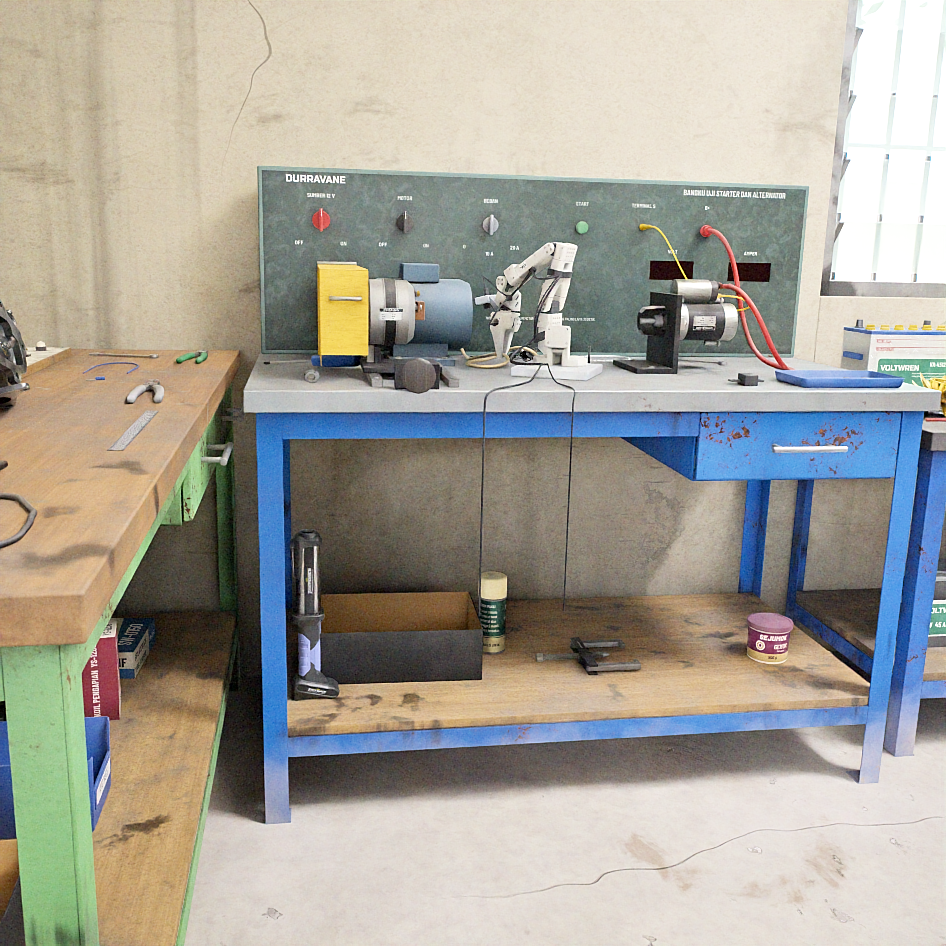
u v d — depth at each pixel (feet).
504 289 6.951
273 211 7.318
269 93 7.481
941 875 5.948
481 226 7.583
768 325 8.126
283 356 7.414
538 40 7.708
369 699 6.611
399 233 7.497
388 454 8.228
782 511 8.919
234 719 7.693
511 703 6.602
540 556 8.640
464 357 7.647
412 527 8.398
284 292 7.456
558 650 7.502
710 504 8.791
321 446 8.124
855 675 7.179
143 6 7.218
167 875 4.718
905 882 5.873
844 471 6.417
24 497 3.169
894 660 7.343
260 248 7.361
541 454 8.441
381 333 6.175
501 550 8.570
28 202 7.378
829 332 8.619
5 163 7.296
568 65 7.785
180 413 4.811
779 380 6.631
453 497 8.398
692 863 6.007
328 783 6.806
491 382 6.224
